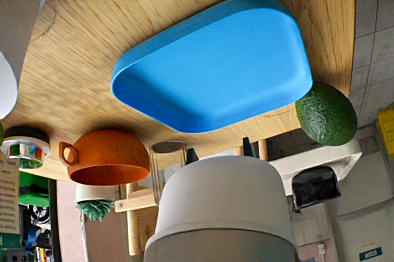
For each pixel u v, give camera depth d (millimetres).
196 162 156
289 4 204
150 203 659
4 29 99
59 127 335
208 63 262
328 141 312
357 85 1984
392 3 1115
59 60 219
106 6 178
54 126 329
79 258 1040
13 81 118
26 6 121
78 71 240
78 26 189
